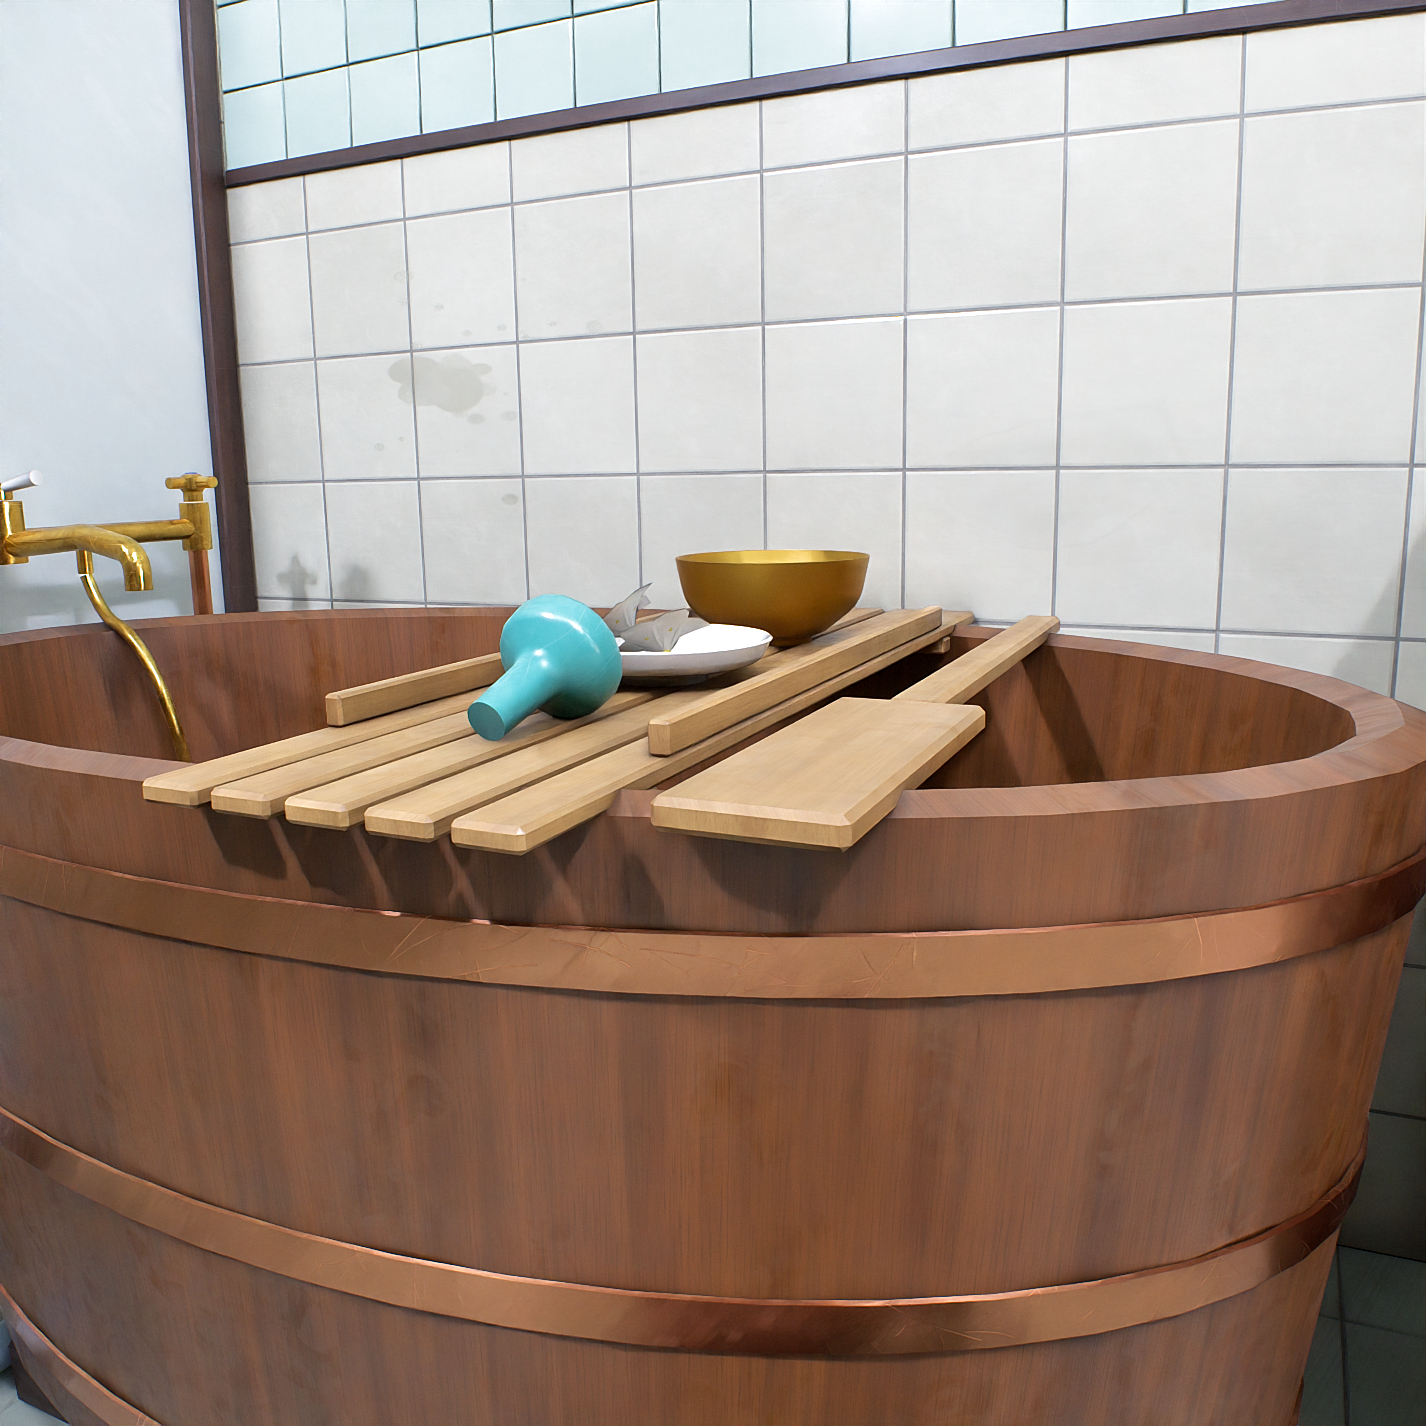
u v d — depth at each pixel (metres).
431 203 1.377
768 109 1.194
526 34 1.294
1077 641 1.027
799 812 0.488
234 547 1.555
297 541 1.551
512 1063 0.585
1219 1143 0.603
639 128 1.254
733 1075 0.567
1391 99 0.971
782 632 0.958
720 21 1.202
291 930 0.601
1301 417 1.045
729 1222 0.588
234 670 1.330
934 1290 0.595
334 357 1.474
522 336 1.358
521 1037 0.581
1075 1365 0.619
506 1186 0.604
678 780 1.290
